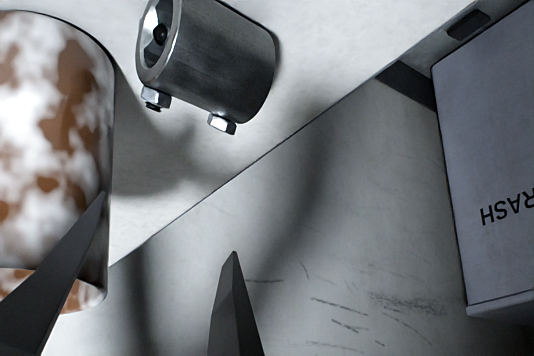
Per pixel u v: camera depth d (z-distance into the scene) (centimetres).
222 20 21.4
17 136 20.6
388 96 153.9
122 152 34.2
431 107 167.6
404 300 132.4
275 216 111.9
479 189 140.9
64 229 20.6
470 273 138.9
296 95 29.7
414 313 133.5
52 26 22.8
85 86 23.2
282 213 113.4
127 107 29.8
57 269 14.8
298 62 27.1
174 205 42.1
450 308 144.4
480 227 138.8
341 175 129.9
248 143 34.1
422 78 169.1
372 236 131.1
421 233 145.4
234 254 19.1
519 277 128.3
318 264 116.2
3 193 19.7
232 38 21.6
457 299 147.9
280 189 115.0
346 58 27.0
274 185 114.2
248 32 22.4
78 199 21.5
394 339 125.8
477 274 137.3
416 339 131.1
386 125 149.0
